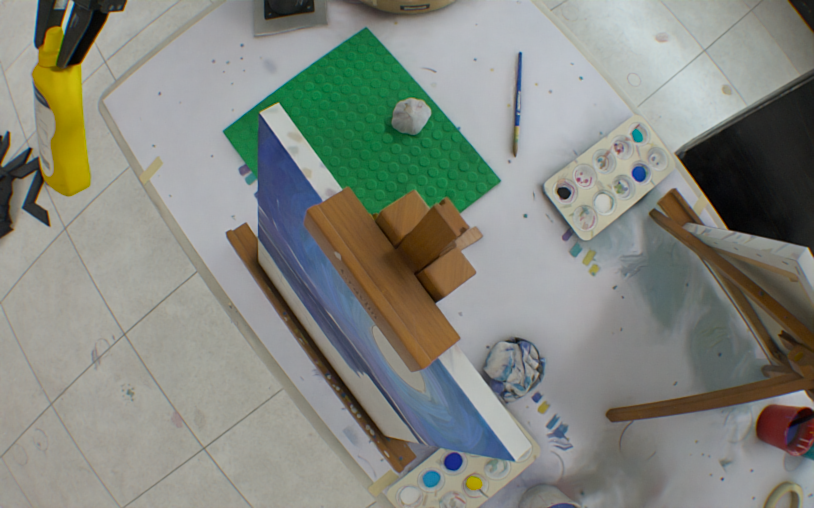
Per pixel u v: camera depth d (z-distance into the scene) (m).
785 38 1.656
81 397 1.505
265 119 0.366
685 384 0.789
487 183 0.820
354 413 0.705
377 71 0.840
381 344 0.439
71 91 0.426
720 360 0.793
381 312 0.325
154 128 0.836
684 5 1.659
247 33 0.854
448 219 0.279
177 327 1.533
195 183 0.825
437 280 0.329
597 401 0.788
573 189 0.815
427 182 0.820
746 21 1.659
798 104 0.745
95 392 1.508
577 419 0.785
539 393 0.789
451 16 0.856
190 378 1.516
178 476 1.481
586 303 0.804
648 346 0.797
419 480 0.764
